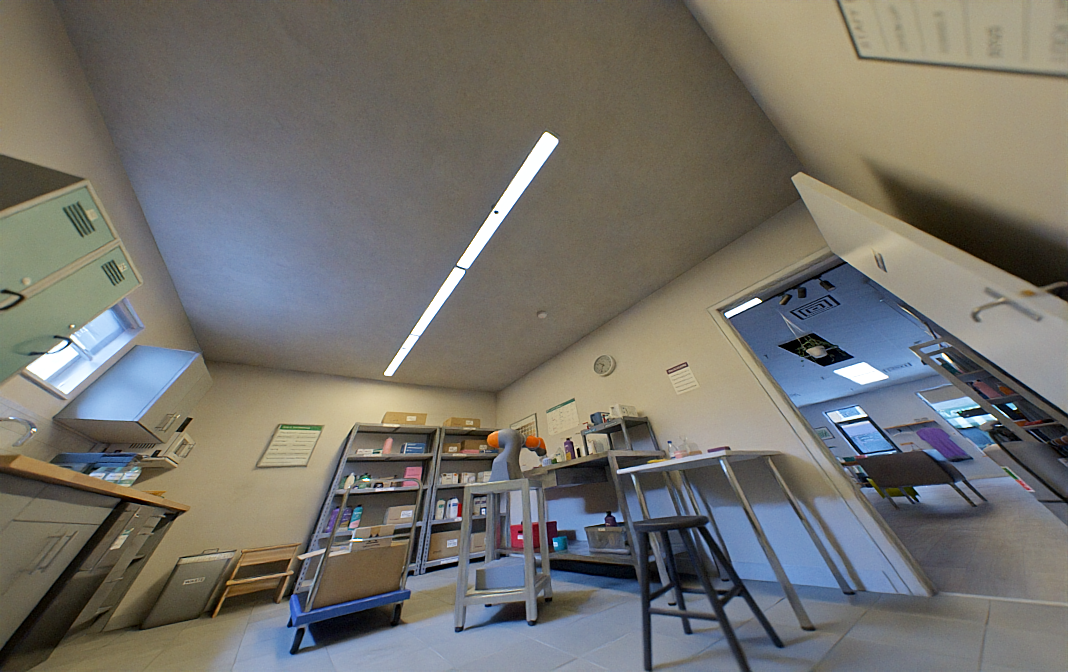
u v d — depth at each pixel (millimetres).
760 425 1848
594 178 1856
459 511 3448
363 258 2236
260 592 2477
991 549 1680
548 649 1095
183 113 1379
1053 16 439
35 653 1346
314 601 1432
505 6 1183
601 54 1340
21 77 1069
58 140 1245
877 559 1316
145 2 1088
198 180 1641
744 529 1730
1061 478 1236
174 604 2073
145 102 1332
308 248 2109
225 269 2201
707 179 1938
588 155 1728
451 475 3714
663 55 1364
